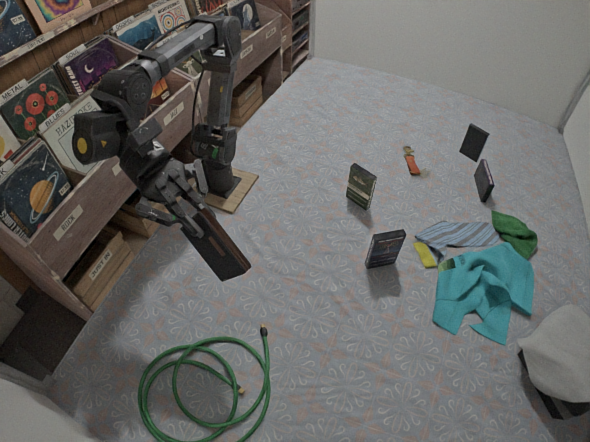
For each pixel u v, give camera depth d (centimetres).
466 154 101.2
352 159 99.8
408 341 65.3
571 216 86.1
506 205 88.6
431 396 57.9
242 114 238.9
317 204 88.6
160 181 50.2
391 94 124.3
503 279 71.3
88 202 117.1
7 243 109.6
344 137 106.4
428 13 110.4
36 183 107.5
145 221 171.9
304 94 123.1
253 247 80.2
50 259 105.1
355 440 53.6
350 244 80.6
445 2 104.3
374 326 67.7
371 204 88.6
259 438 54.0
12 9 105.2
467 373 60.3
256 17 220.7
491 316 67.3
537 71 105.7
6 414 33.3
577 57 94.7
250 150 102.4
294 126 110.1
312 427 55.3
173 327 67.4
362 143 104.6
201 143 80.2
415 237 81.5
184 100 154.5
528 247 77.1
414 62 127.9
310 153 101.4
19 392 45.0
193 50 57.9
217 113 76.0
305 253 79.1
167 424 54.9
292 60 319.5
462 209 87.5
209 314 69.5
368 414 56.5
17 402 39.8
